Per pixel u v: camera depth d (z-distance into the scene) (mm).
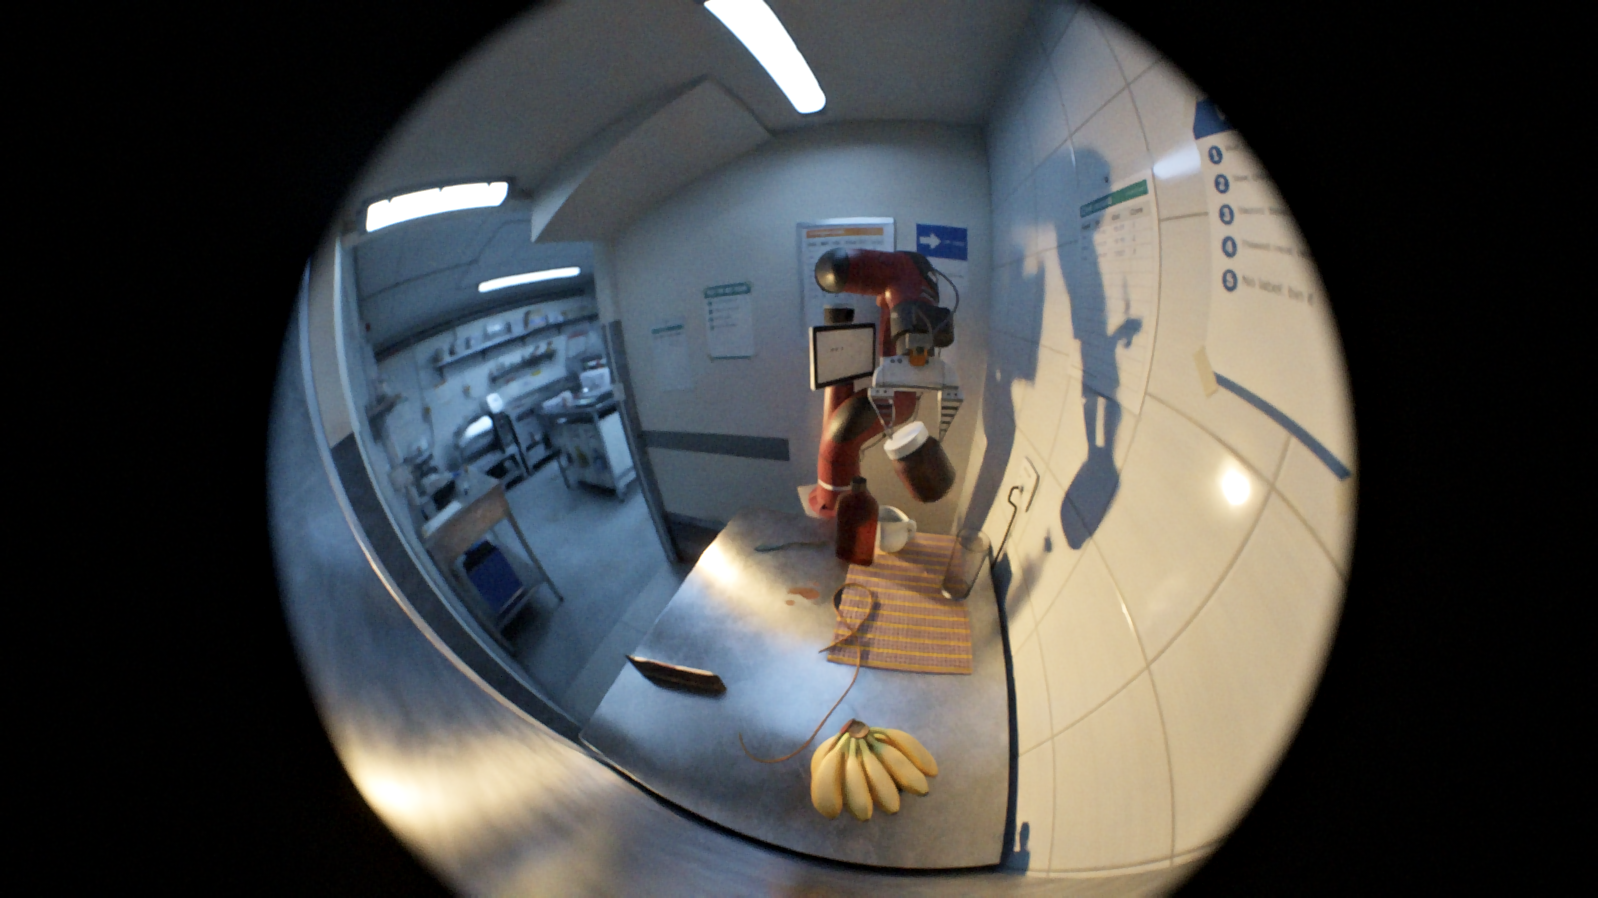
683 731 377
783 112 536
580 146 419
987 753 315
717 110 447
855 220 796
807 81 342
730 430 1350
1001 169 479
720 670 485
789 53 233
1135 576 203
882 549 712
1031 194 376
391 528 277
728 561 730
